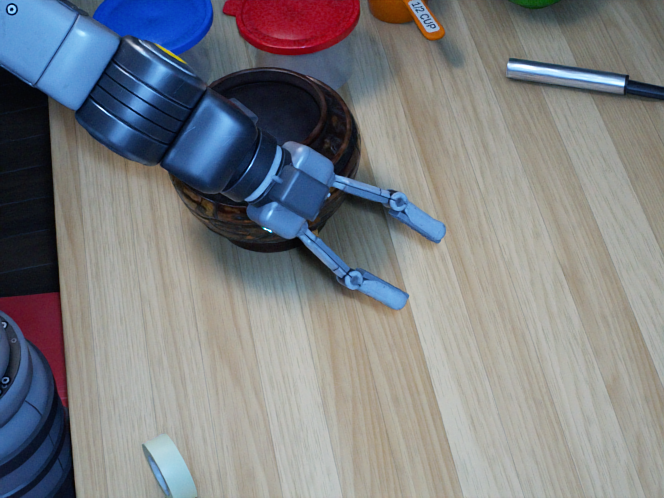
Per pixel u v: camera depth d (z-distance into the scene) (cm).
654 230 129.1
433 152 138.2
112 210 136.9
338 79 146.3
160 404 121.2
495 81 144.1
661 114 139.0
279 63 148.8
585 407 117.1
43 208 261.0
